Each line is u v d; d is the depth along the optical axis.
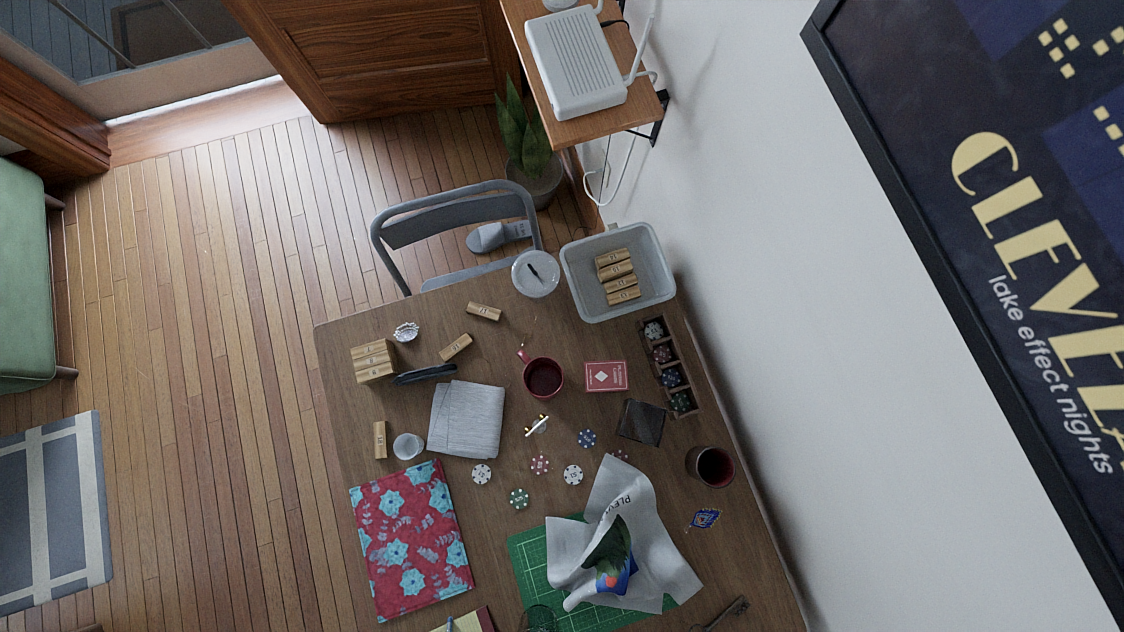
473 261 1.813
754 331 0.784
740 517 0.902
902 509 0.556
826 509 0.732
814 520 0.783
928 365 0.453
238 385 1.705
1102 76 0.257
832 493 0.700
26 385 1.527
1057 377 0.327
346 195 1.882
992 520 0.436
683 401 0.936
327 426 1.669
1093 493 0.328
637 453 0.931
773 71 0.539
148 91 1.895
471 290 1.013
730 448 0.932
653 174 1.019
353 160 1.920
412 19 1.543
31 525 1.591
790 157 0.557
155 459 1.645
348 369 0.974
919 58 0.353
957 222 0.364
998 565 0.445
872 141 0.412
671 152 0.889
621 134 1.148
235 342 1.743
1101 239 0.279
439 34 1.614
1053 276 0.310
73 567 1.560
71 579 1.551
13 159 1.739
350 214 1.863
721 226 0.783
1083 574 0.368
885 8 0.367
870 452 0.581
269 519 1.598
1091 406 0.312
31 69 1.677
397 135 1.946
